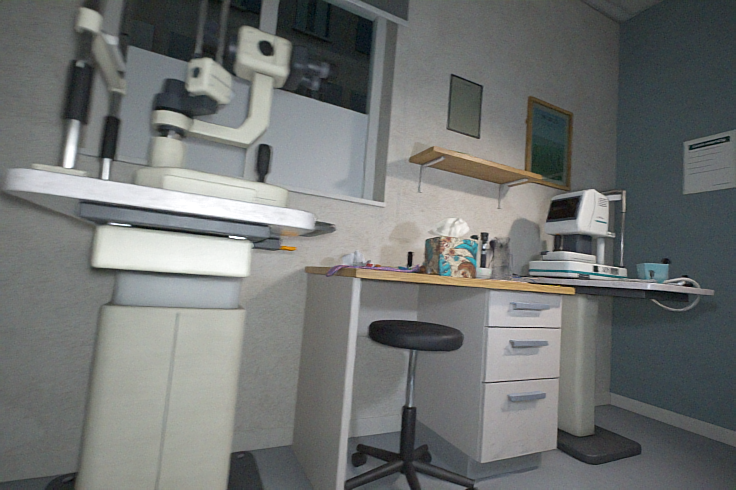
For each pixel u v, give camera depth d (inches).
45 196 18.88
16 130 45.83
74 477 44.04
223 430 37.74
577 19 95.90
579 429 67.87
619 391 93.75
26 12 46.70
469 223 77.28
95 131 53.61
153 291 36.06
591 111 97.01
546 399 56.61
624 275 72.26
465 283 48.22
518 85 85.32
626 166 98.23
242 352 56.51
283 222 23.05
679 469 61.41
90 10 22.01
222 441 37.67
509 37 84.63
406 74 71.76
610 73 101.39
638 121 96.71
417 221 71.56
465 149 77.58
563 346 71.90
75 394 47.39
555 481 54.28
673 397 83.40
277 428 57.93
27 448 45.14
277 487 47.18
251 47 29.47
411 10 72.86
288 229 25.13
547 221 74.77
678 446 71.10
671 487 55.29
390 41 73.68
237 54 29.38
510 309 54.03
